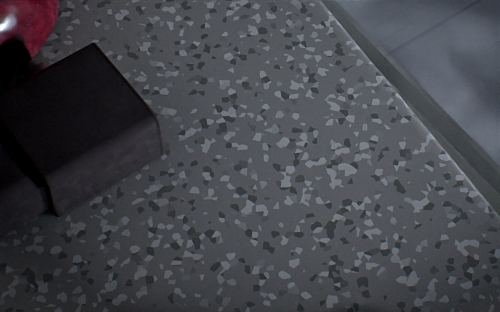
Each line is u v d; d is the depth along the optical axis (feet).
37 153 1.223
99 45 1.389
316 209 1.259
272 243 1.237
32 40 1.357
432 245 1.233
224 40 1.391
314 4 1.420
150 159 1.282
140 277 1.216
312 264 1.222
